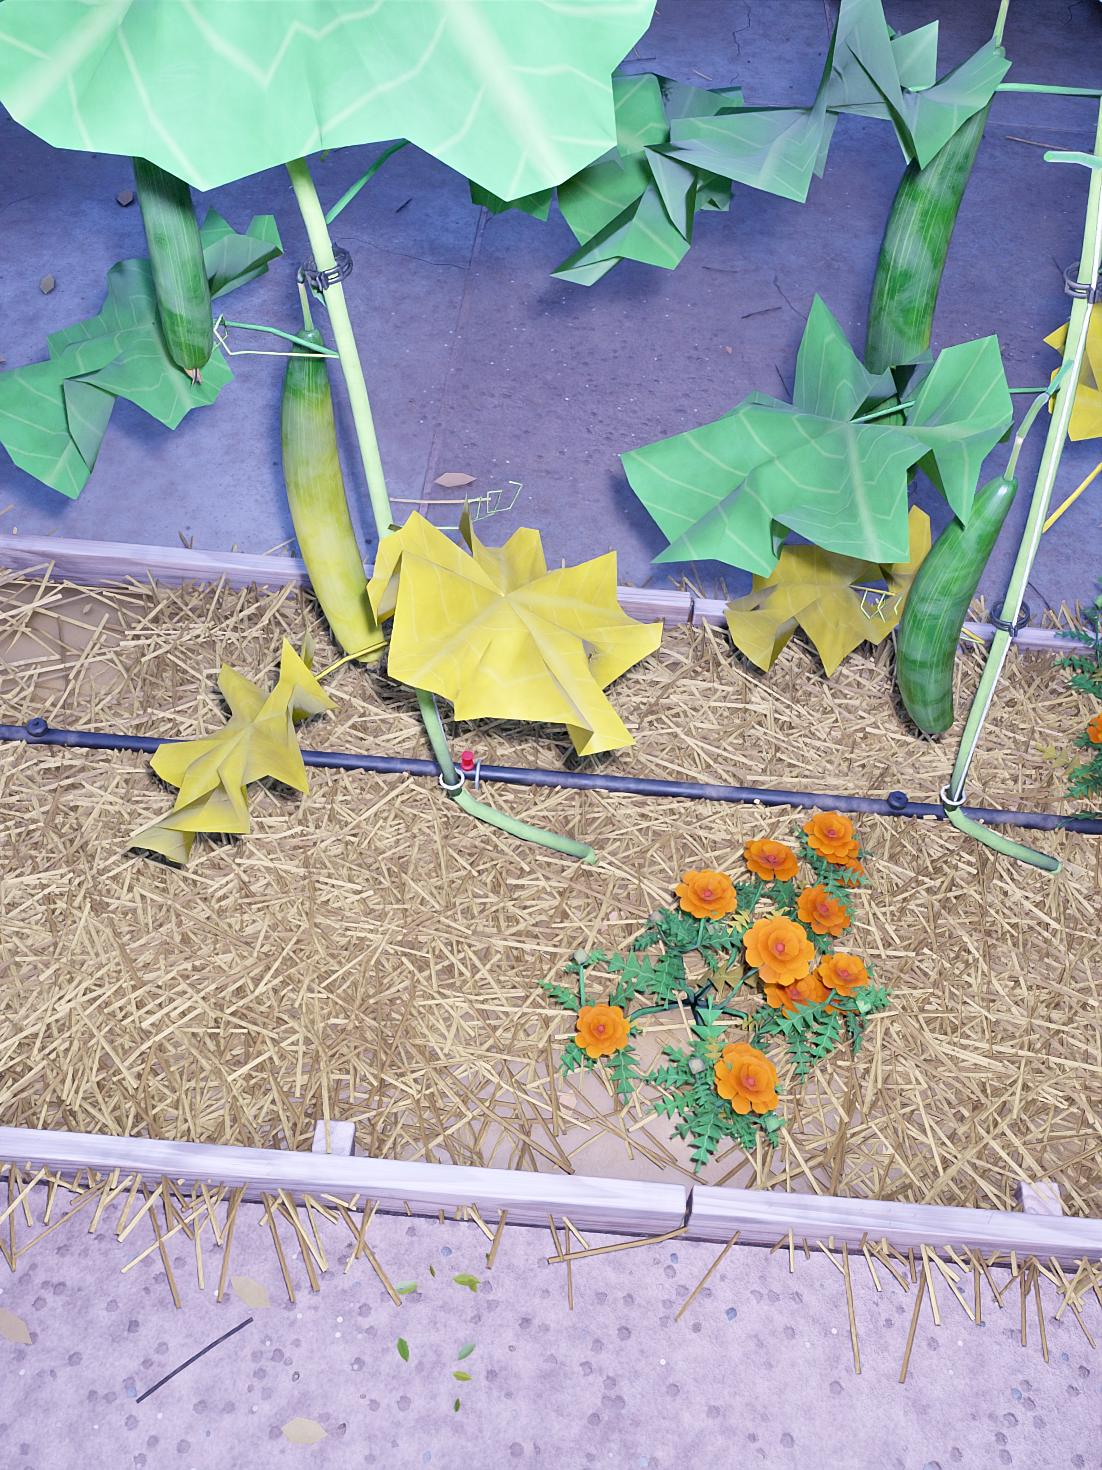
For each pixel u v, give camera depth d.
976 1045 1.043
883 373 0.730
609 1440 0.898
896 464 0.658
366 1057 1.018
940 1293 0.974
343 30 0.381
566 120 0.396
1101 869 1.156
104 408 0.768
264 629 1.291
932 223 0.738
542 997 1.051
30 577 1.358
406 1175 0.944
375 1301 0.947
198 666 1.254
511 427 1.605
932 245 0.749
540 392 1.654
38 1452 0.874
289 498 0.917
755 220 1.959
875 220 1.979
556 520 1.503
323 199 1.926
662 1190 0.948
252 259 0.772
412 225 1.894
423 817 1.154
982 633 1.335
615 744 0.748
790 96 2.230
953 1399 0.927
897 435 0.674
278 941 1.062
